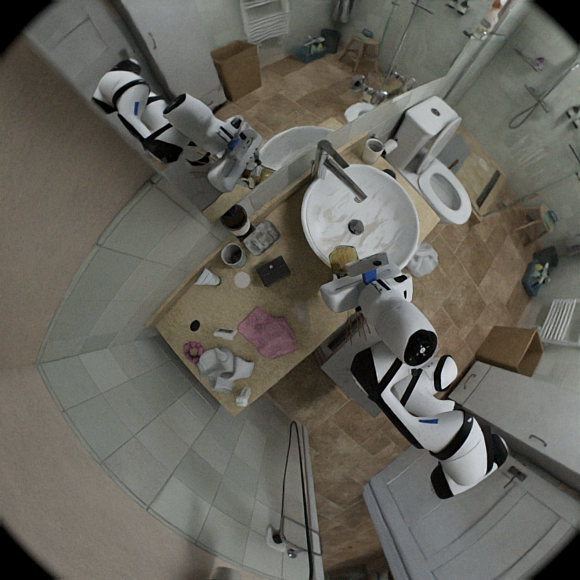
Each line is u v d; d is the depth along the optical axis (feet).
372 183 2.442
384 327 1.232
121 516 0.712
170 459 1.582
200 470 1.753
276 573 0.959
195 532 1.014
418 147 3.113
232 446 2.519
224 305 2.621
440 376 1.830
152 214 1.250
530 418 2.173
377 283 1.472
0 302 0.501
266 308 2.619
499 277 5.278
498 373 3.794
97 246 1.014
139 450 1.377
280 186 2.389
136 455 1.304
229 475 1.993
